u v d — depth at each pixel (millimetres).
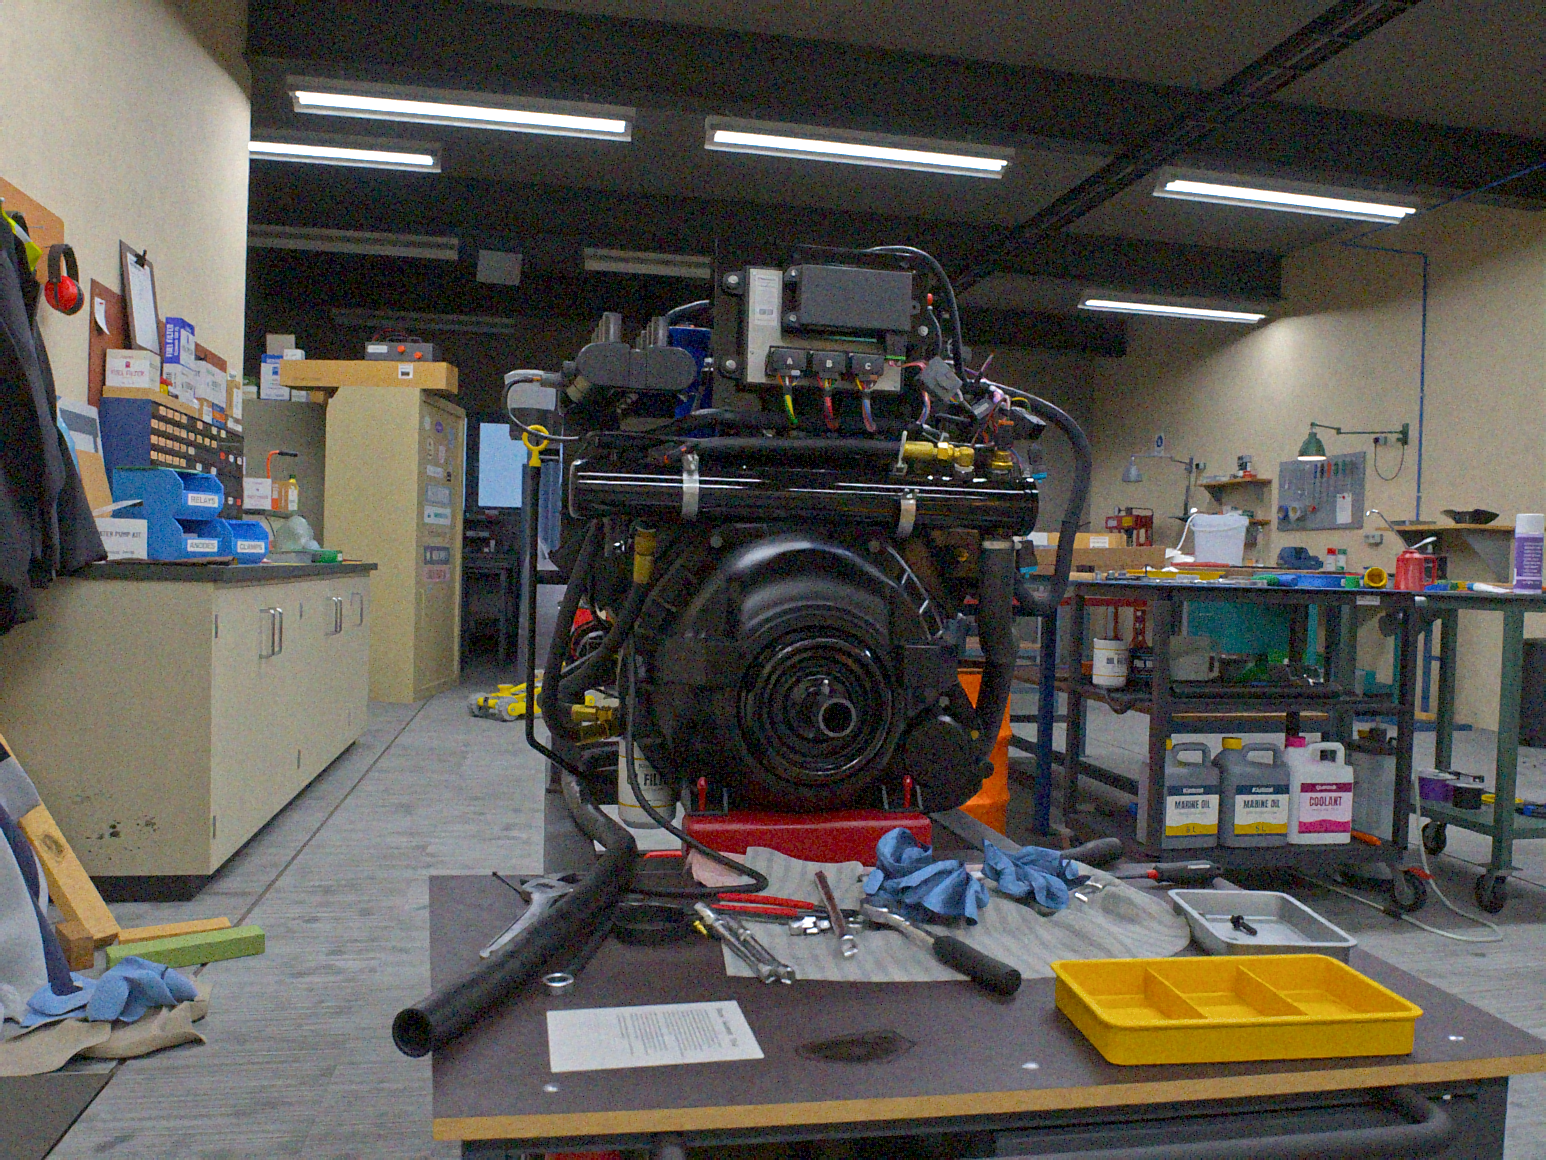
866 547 1709
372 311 9784
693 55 5329
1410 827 3956
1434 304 7177
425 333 10483
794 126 5406
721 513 1468
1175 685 2938
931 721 1651
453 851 3310
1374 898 3056
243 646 3017
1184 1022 951
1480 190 5975
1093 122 5736
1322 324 8259
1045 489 11733
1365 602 2906
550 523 8843
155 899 2732
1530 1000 2310
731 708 1509
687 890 1405
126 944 2301
